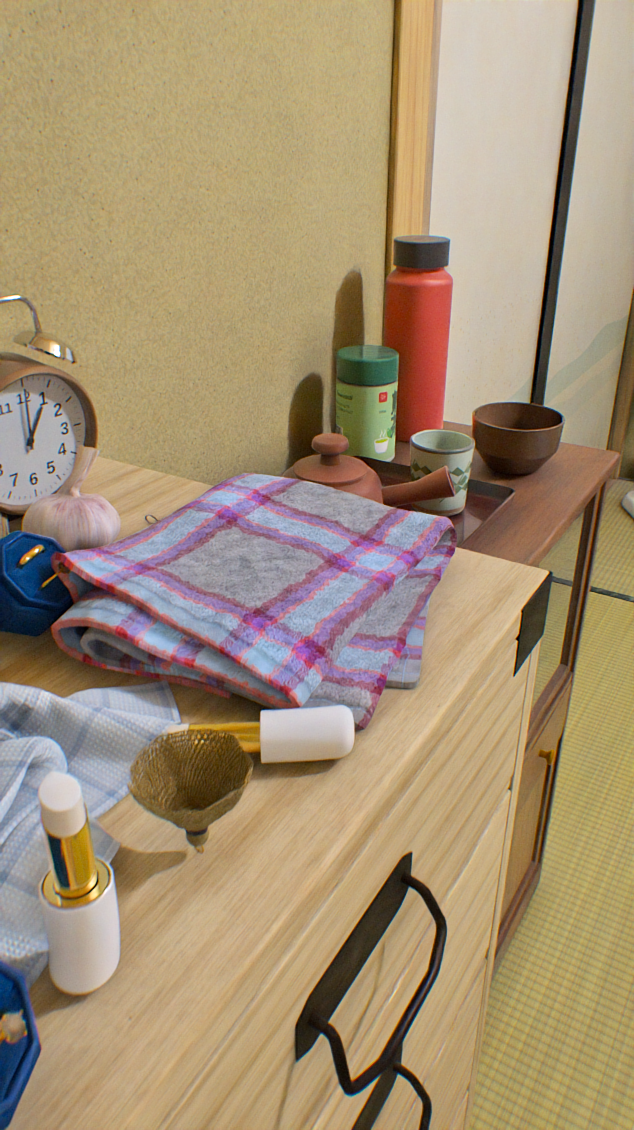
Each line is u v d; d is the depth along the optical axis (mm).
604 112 2021
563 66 1805
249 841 337
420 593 477
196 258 842
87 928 263
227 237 875
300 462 864
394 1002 463
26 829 327
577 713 1881
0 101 619
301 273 1008
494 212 1675
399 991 467
